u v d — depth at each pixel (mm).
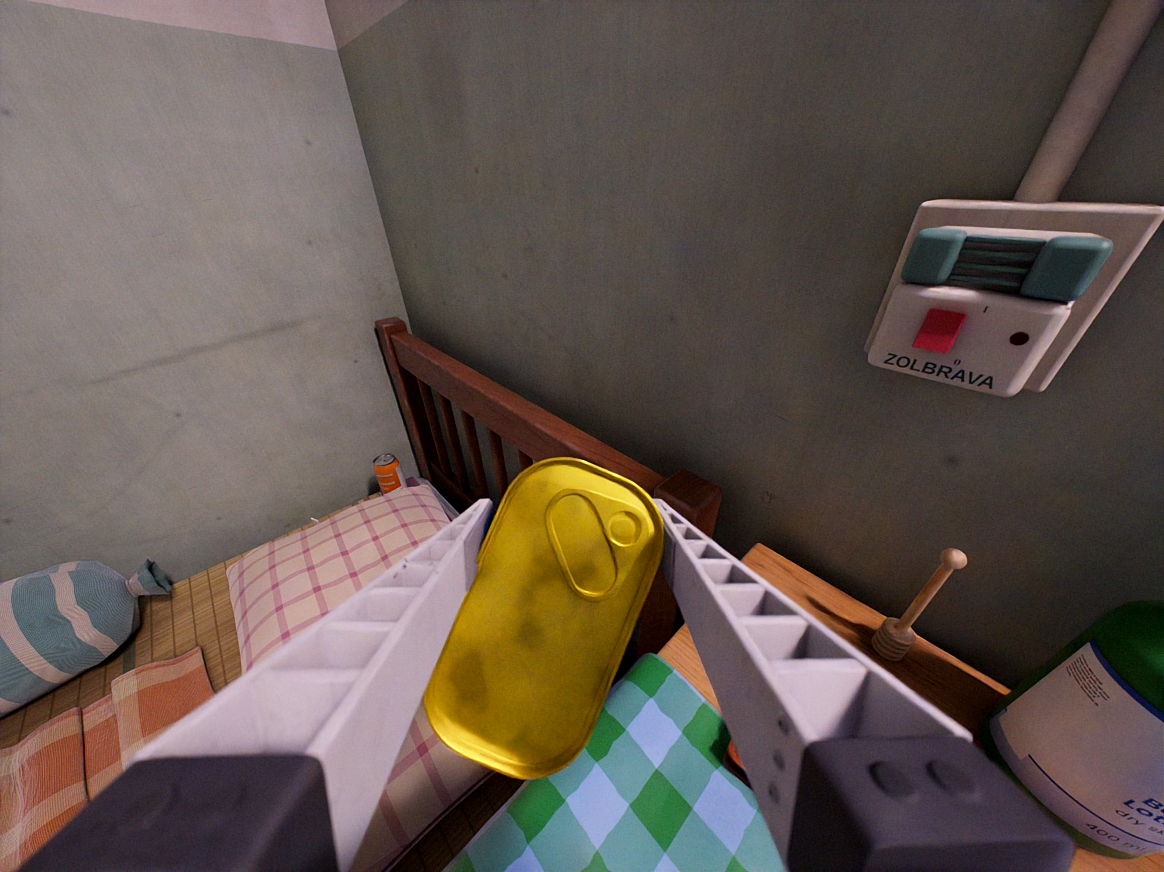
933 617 318
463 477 900
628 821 222
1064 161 182
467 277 648
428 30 484
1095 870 205
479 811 477
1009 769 228
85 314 597
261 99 633
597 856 210
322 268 774
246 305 718
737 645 76
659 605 462
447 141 544
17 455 605
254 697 64
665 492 381
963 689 278
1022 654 283
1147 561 222
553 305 515
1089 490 227
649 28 302
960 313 178
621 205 381
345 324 839
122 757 508
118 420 664
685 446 442
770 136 272
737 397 370
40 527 651
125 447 682
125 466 692
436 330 827
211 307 688
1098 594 242
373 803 65
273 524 896
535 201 464
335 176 733
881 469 304
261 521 877
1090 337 206
